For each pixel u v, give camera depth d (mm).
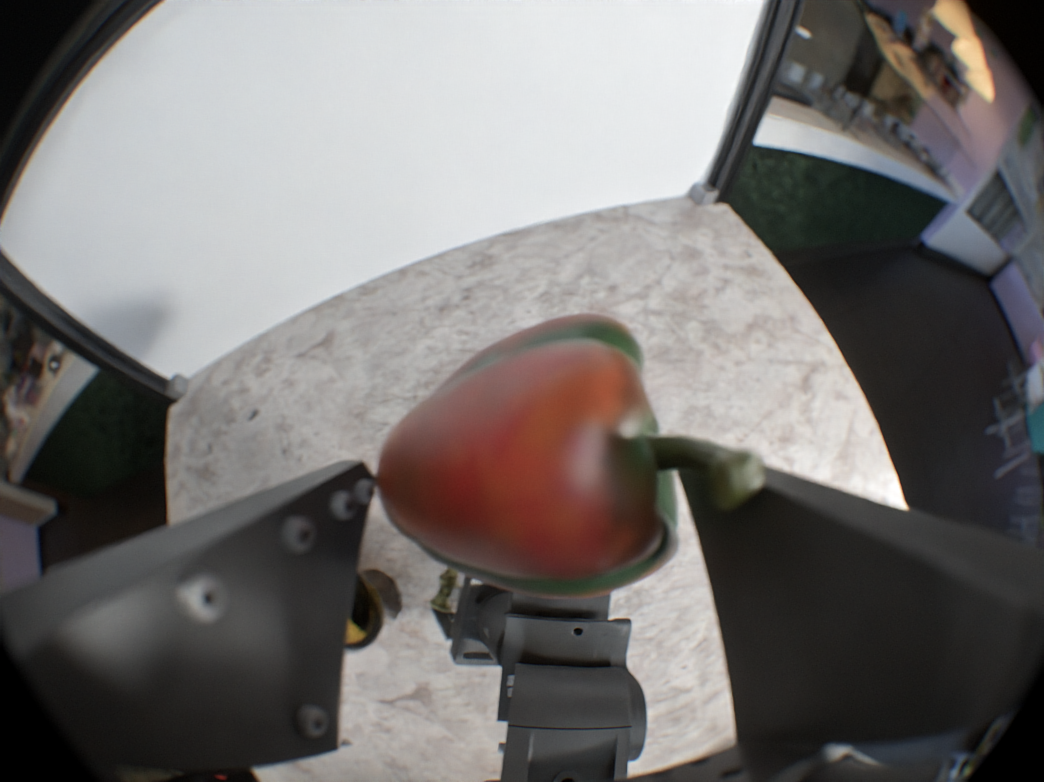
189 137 161
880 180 818
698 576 325
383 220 411
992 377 1107
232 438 400
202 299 344
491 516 56
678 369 424
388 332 457
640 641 301
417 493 69
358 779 206
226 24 84
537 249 508
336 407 416
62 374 312
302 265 407
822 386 408
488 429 61
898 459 992
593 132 392
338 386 428
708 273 488
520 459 55
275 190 288
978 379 1114
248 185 260
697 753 223
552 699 99
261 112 196
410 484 71
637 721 91
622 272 487
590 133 392
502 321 457
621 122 384
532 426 55
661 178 510
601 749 80
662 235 521
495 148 375
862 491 340
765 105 335
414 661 295
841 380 411
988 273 1601
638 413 57
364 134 287
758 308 462
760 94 314
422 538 72
